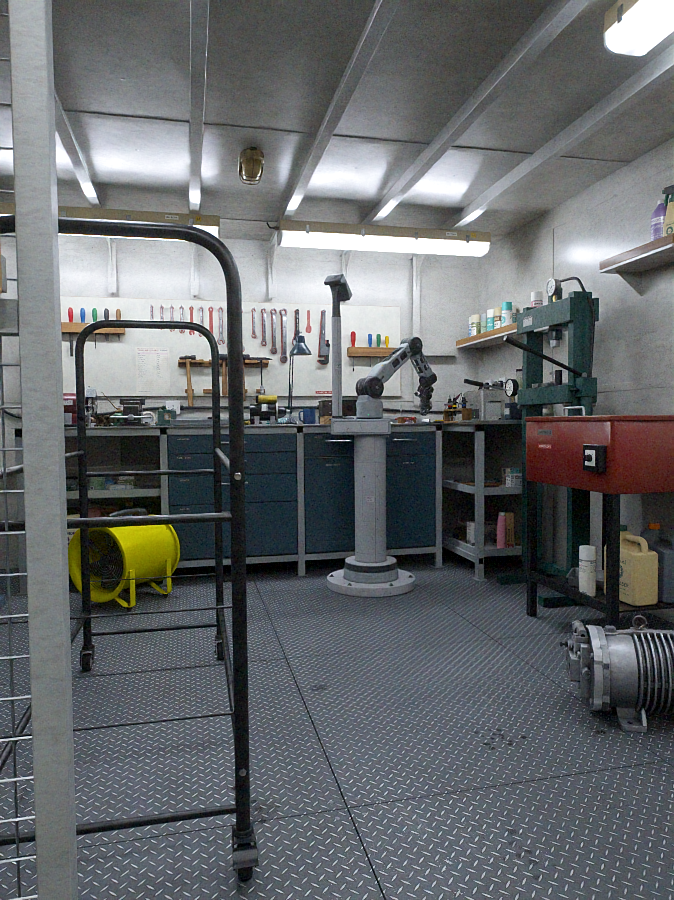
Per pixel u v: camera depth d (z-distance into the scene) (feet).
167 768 5.439
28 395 2.432
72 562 10.204
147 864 4.258
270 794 5.044
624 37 6.031
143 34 6.501
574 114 8.296
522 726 6.120
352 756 5.602
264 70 7.188
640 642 6.127
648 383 9.564
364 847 4.409
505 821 4.675
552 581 8.915
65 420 11.600
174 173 10.126
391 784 5.164
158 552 10.487
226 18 6.257
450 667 7.600
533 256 12.674
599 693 5.977
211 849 4.401
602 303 10.600
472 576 12.024
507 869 4.176
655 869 4.162
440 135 8.743
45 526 2.466
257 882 4.081
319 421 13.317
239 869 4.030
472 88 7.621
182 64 7.051
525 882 4.057
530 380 11.338
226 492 11.784
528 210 12.083
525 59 6.553
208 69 7.156
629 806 4.841
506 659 7.836
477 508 11.667
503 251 13.847
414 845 4.421
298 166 9.897
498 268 14.104
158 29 6.421
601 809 4.808
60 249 13.015
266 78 7.355
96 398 12.448
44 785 2.507
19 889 2.568
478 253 12.689
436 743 5.813
